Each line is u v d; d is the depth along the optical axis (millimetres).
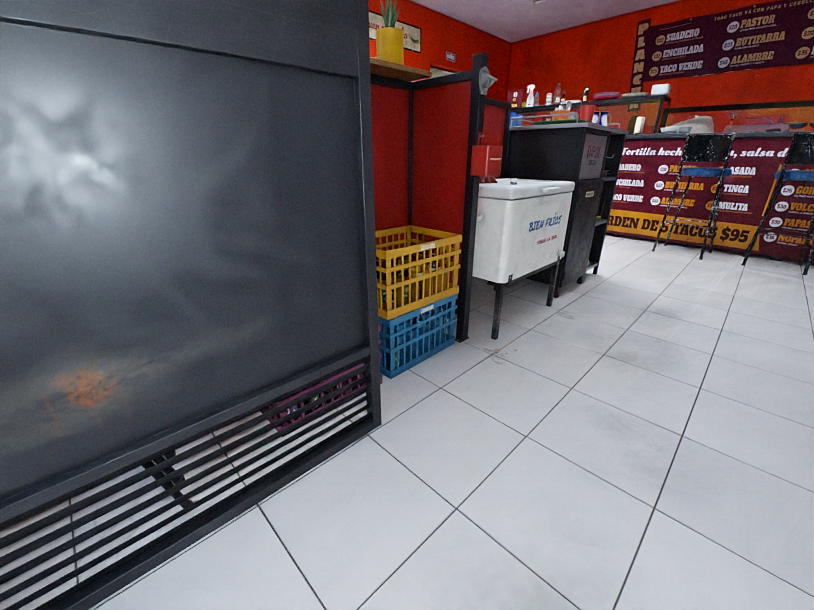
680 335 1670
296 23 605
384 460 977
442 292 1410
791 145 2442
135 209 535
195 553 737
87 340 537
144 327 587
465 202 1396
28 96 425
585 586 680
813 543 745
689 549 742
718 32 4102
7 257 451
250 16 554
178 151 553
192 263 612
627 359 1469
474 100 1250
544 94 5872
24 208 450
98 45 456
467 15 4920
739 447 1010
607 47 5017
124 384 588
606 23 4948
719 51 4139
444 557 735
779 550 734
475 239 1540
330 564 721
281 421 840
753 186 2915
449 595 668
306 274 779
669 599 655
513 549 749
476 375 1363
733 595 658
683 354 1505
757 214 2942
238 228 651
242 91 592
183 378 655
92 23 434
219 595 665
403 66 1246
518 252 1523
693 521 802
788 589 663
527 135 1990
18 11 389
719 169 2765
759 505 835
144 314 582
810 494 859
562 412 1161
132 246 545
